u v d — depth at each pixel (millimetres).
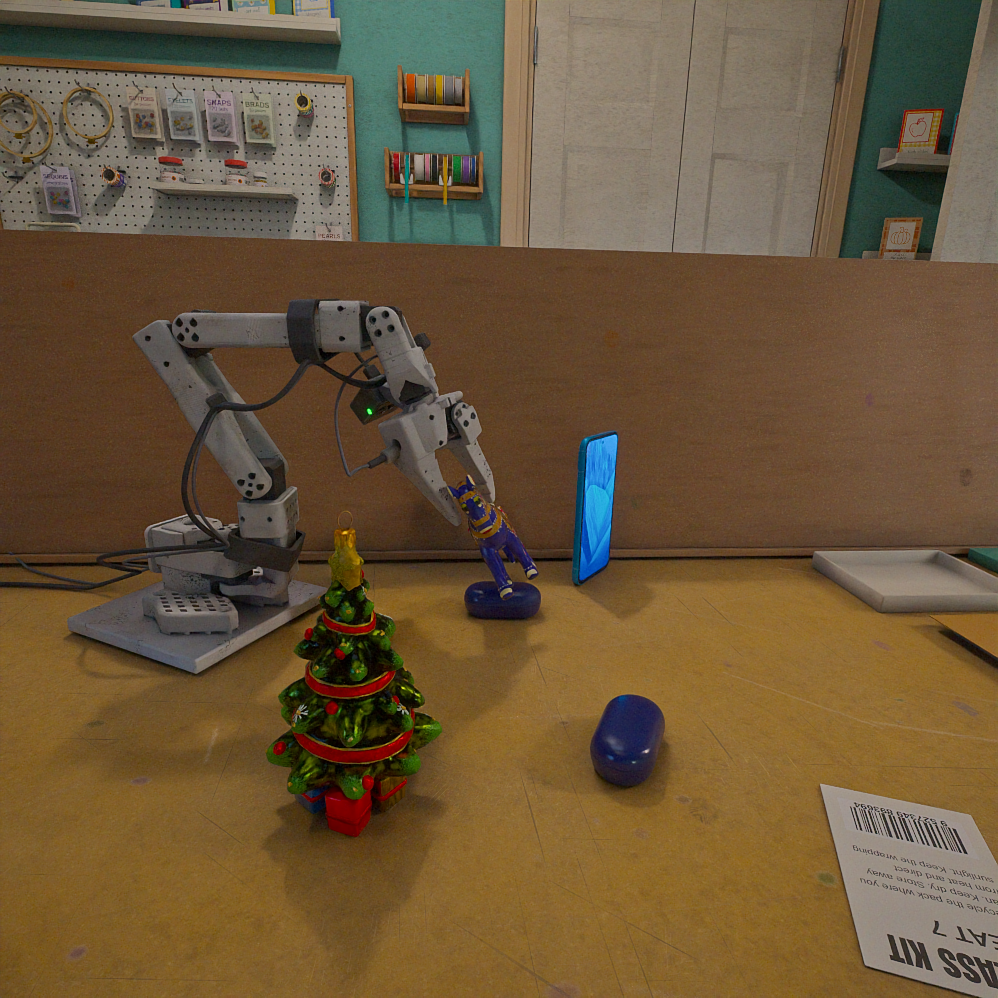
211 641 485
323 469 683
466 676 474
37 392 652
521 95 1844
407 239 1937
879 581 662
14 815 334
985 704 454
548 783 367
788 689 467
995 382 744
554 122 1881
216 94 1760
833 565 666
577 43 1835
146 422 663
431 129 1859
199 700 437
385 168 1766
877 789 368
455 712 430
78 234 644
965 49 1921
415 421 469
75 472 661
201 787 357
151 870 304
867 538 745
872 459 738
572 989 254
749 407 720
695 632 550
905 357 732
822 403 727
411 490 693
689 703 447
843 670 495
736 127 1928
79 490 662
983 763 393
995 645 514
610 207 1963
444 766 379
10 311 643
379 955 266
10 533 660
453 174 1826
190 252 654
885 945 274
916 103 1952
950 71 1935
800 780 374
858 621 578
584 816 343
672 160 1938
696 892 299
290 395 674
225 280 660
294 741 329
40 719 413
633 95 1884
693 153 1938
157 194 1823
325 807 345
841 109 1929
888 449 739
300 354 455
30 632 523
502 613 558
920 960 268
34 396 652
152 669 473
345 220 1885
